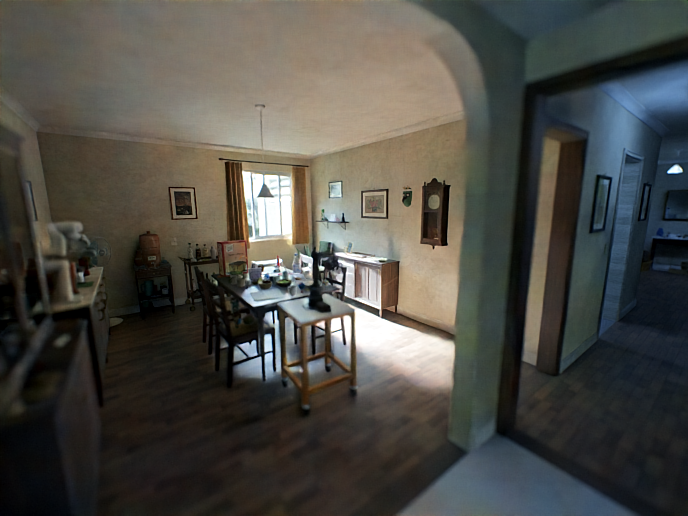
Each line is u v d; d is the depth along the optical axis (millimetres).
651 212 7369
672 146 5337
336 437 2054
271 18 1627
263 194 3102
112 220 4240
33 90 2587
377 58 2077
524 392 2531
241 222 5227
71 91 2616
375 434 2078
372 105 3042
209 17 1614
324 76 2356
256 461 1865
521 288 1881
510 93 1647
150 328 3942
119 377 2805
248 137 4389
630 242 3858
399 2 1117
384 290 4172
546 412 2284
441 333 3715
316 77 2373
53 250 2185
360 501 1607
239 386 2648
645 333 3667
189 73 2285
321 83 2490
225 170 5027
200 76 2338
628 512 1538
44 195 3676
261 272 3417
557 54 1577
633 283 4415
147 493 1662
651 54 1300
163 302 4562
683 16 1225
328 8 1549
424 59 2096
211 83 2472
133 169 4307
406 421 2201
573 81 1535
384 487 1686
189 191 4764
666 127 4010
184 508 1577
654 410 2297
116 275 4350
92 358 2303
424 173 3785
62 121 3511
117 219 4272
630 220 3825
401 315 4338
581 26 1487
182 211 4743
